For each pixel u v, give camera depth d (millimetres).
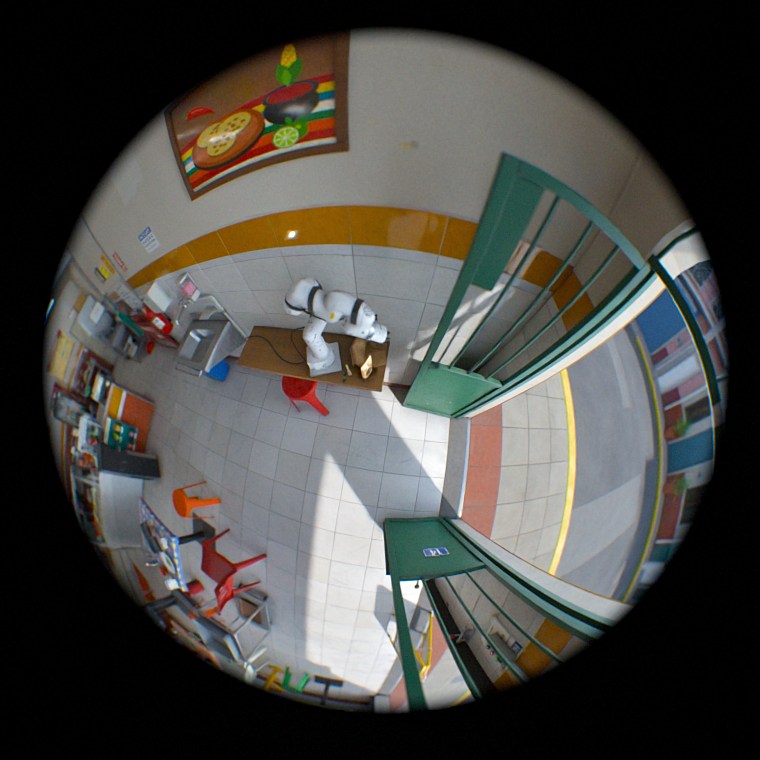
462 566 554
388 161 313
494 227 299
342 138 239
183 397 1662
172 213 301
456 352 1128
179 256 534
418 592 1003
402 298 806
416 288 740
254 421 1647
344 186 391
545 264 470
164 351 1928
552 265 460
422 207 434
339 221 501
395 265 651
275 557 1085
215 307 973
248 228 495
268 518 1265
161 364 1828
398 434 1676
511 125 127
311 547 1191
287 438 1609
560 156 135
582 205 147
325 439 1630
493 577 444
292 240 569
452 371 928
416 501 1431
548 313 603
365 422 1710
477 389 1051
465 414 1555
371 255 622
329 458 1563
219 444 1503
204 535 989
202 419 1587
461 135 205
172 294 819
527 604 192
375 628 743
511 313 740
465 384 1038
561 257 419
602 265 225
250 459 1488
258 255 625
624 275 211
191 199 283
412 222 482
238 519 1201
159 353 1909
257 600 677
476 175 302
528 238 420
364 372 902
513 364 861
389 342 1122
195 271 661
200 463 1376
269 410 1706
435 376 1055
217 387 1760
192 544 877
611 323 358
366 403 1782
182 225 384
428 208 434
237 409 1679
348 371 996
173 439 1418
